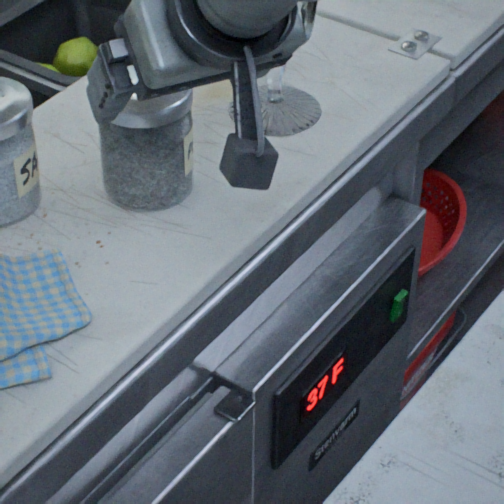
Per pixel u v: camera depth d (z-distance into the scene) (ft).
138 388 2.526
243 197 2.895
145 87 2.220
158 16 2.147
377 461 2.383
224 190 2.915
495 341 2.654
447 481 2.344
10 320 2.482
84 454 2.436
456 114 3.860
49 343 2.497
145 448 3.046
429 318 4.708
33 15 3.857
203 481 3.071
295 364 3.334
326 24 3.559
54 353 2.475
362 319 3.600
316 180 2.953
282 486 3.627
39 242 2.753
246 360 3.253
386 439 2.429
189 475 2.982
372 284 3.616
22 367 2.393
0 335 2.407
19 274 2.645
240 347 3.292
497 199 5.313
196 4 2.174
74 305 2.562
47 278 2.641
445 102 3.443
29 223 2.807
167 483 2.932
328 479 3.981
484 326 2.691
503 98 5.114
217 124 3.137
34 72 3.513
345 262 3.576
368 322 3.656
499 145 5.262
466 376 2.569
